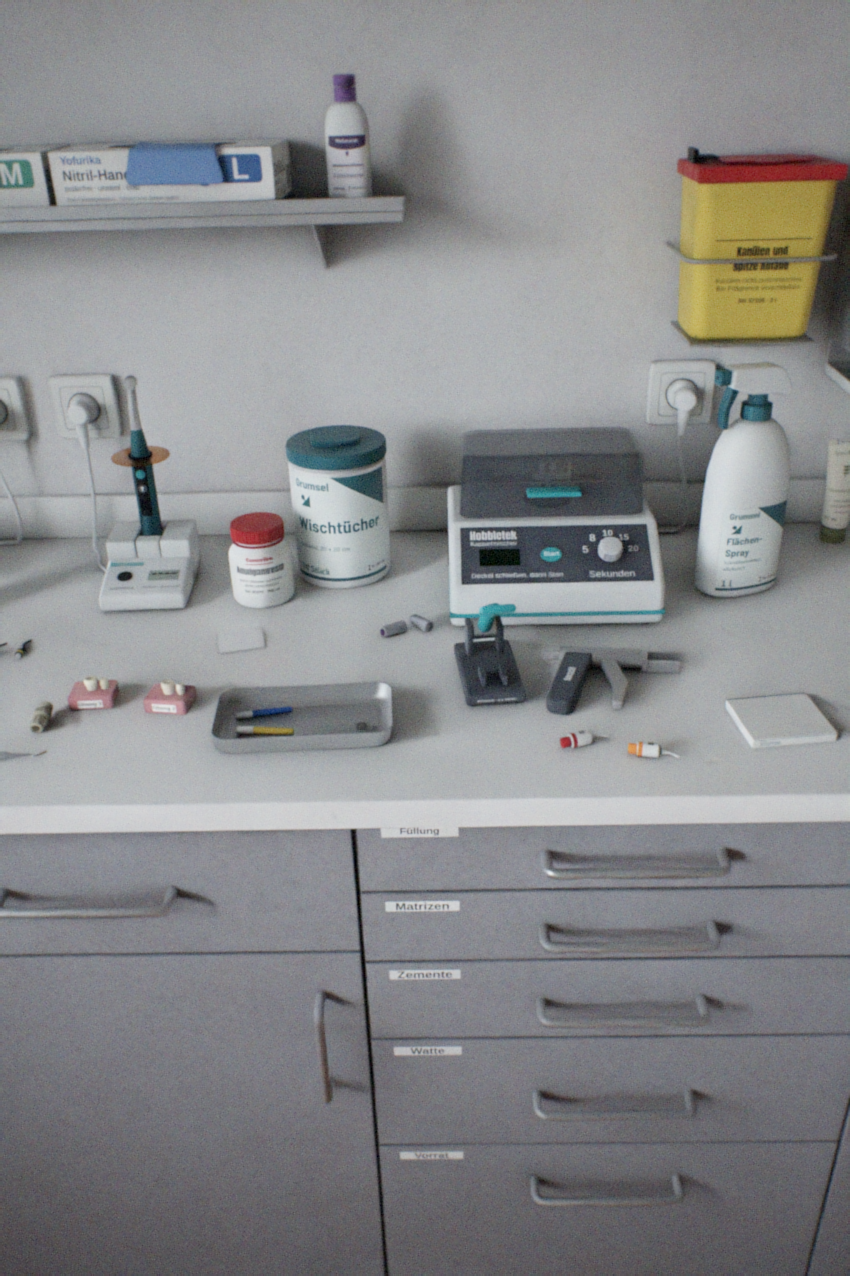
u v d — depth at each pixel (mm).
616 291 1295
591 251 1273
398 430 1382
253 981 1057
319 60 1178
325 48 1173
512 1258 1277
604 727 1012
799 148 1216
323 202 1118
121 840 972
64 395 1349
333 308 1308
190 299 1304
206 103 1200
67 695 1089
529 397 1359
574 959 1042
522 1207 1229
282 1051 1106
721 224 1145
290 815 930
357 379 1350
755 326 1201
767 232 1148
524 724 1020
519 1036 1097
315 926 1021
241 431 1384
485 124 1207
